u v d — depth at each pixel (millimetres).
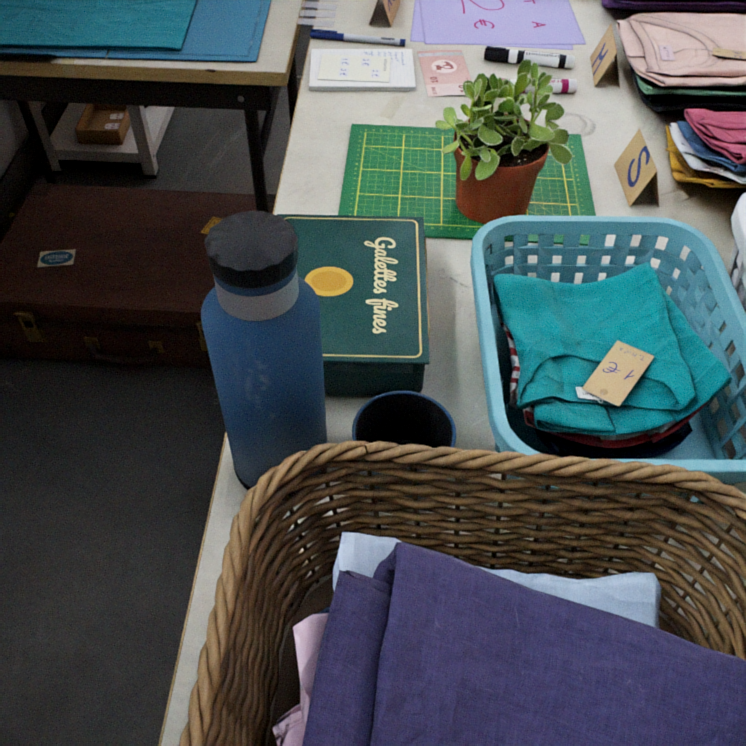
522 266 790
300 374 541
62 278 1640
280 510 526
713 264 721
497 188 842
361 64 1107
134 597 1374
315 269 758
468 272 840
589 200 919
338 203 915
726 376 612
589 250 778
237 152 2253
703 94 994
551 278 836
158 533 1456
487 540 582
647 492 531
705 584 544
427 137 1000
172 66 1154
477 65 1127
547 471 519
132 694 1267
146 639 1326
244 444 597
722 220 903
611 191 936
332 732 410
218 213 1786
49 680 1280
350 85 1074
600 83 1098
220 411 1643
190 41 1195
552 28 1201
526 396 628
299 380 544
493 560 594
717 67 1008
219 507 649
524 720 448
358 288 742
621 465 516
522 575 533
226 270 473
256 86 1178
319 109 1046
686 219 903
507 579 499
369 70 1098
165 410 1643
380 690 429
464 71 1113
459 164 846
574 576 601
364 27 1197
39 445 1582
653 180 914
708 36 1130
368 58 1119
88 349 1664
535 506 548
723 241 879
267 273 474
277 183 2159
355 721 421
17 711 1248
